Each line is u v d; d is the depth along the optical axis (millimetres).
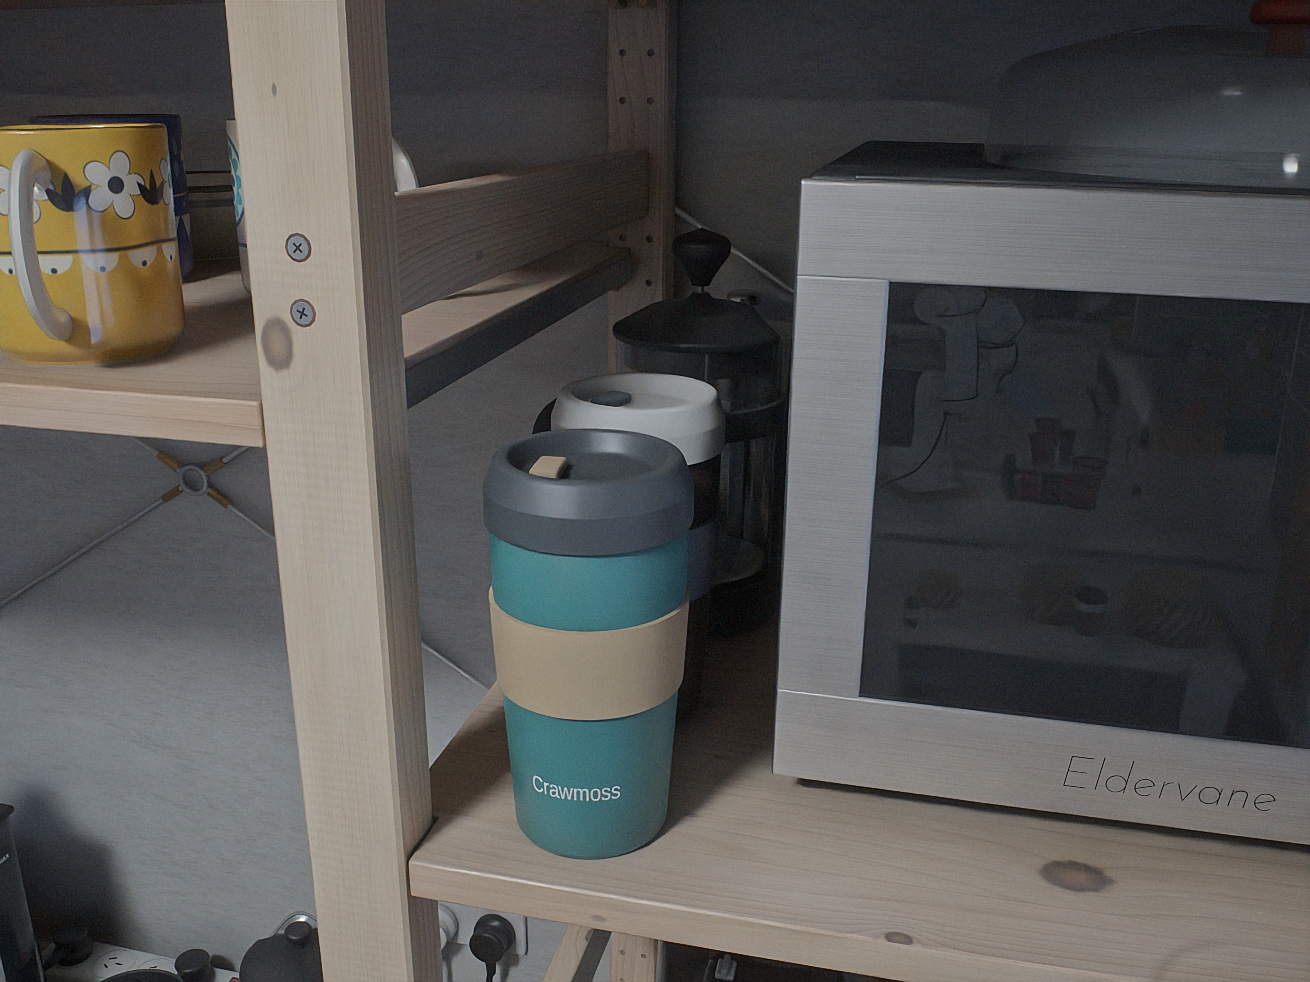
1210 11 757
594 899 462
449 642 1053
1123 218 410
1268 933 438
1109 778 477
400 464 445
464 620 1042
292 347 415
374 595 440
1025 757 483
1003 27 791
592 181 698
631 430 518
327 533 436
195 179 863
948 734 488
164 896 1244
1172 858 483
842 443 460
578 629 438
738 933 450
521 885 468
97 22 949
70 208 454
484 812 512
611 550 427
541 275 720
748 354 634
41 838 1263
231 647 1115
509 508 432
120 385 451
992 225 422
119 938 1282
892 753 497
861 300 441
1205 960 425
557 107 881
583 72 868
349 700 458
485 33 876
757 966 742
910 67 813
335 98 383
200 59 937
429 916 511
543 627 442
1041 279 423
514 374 957
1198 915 449
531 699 455
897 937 437
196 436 439
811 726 502
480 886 474
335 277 403
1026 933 439
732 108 851
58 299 463
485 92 890
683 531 448
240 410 431
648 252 850
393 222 422
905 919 447
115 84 962
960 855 485
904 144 709
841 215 433
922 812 514
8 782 1248
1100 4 772
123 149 461
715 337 623
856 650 486
